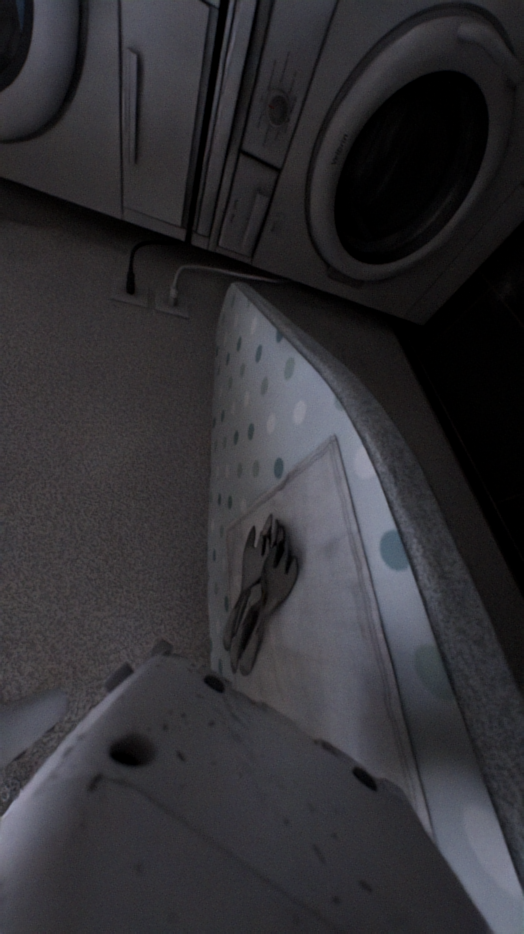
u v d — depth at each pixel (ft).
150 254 2.742
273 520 0.774
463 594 0.368
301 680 0.600
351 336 3.456
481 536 2.622
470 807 0.304
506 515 2.771
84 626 1.296
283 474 0.744
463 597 0.365
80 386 1.836
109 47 1.651
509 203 2.607
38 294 2.046
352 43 1.746
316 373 0.631
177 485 1.769
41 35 1.510
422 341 3.740
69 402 1.759
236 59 1.684
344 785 0.192
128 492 1.641
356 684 0.459
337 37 1.721
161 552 1.558
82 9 1.544
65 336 1.968
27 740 0.265
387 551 0.424
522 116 2.120
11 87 1.645
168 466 1.805
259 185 2.256
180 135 1.973
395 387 3.284
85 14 1.558
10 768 1.037
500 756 0.295
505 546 2.631
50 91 1.669
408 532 0.404
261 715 0.230
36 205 2.469
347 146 2.029
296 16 1.635
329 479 0.559
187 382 2.179
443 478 2.817
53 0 1.429
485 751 0.302
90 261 2.396
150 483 1.712
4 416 1.583
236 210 2.375
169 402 2.033
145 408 1.938
